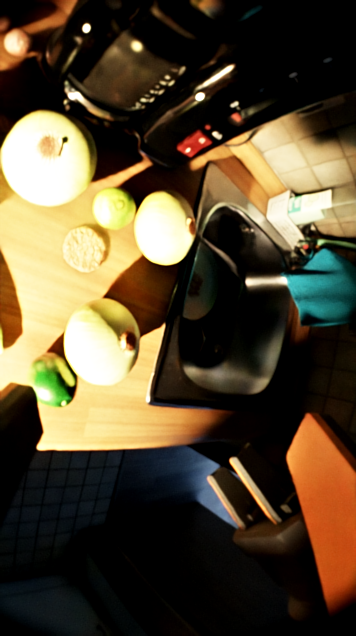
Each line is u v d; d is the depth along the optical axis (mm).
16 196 242
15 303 254
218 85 192
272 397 630
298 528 132
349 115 305
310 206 478
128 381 351
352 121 313
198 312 630
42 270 269
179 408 417
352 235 614
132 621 797
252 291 729
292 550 128
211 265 647
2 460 52
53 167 201
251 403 563
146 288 359
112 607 908
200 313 631
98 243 303
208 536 1418
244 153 455
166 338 384
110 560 1057
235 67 170
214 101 212
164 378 389
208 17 127
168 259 310
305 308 513
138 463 1461
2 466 52
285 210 509
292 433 641
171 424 410
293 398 651
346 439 56
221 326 711
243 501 212
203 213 417
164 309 382
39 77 215
